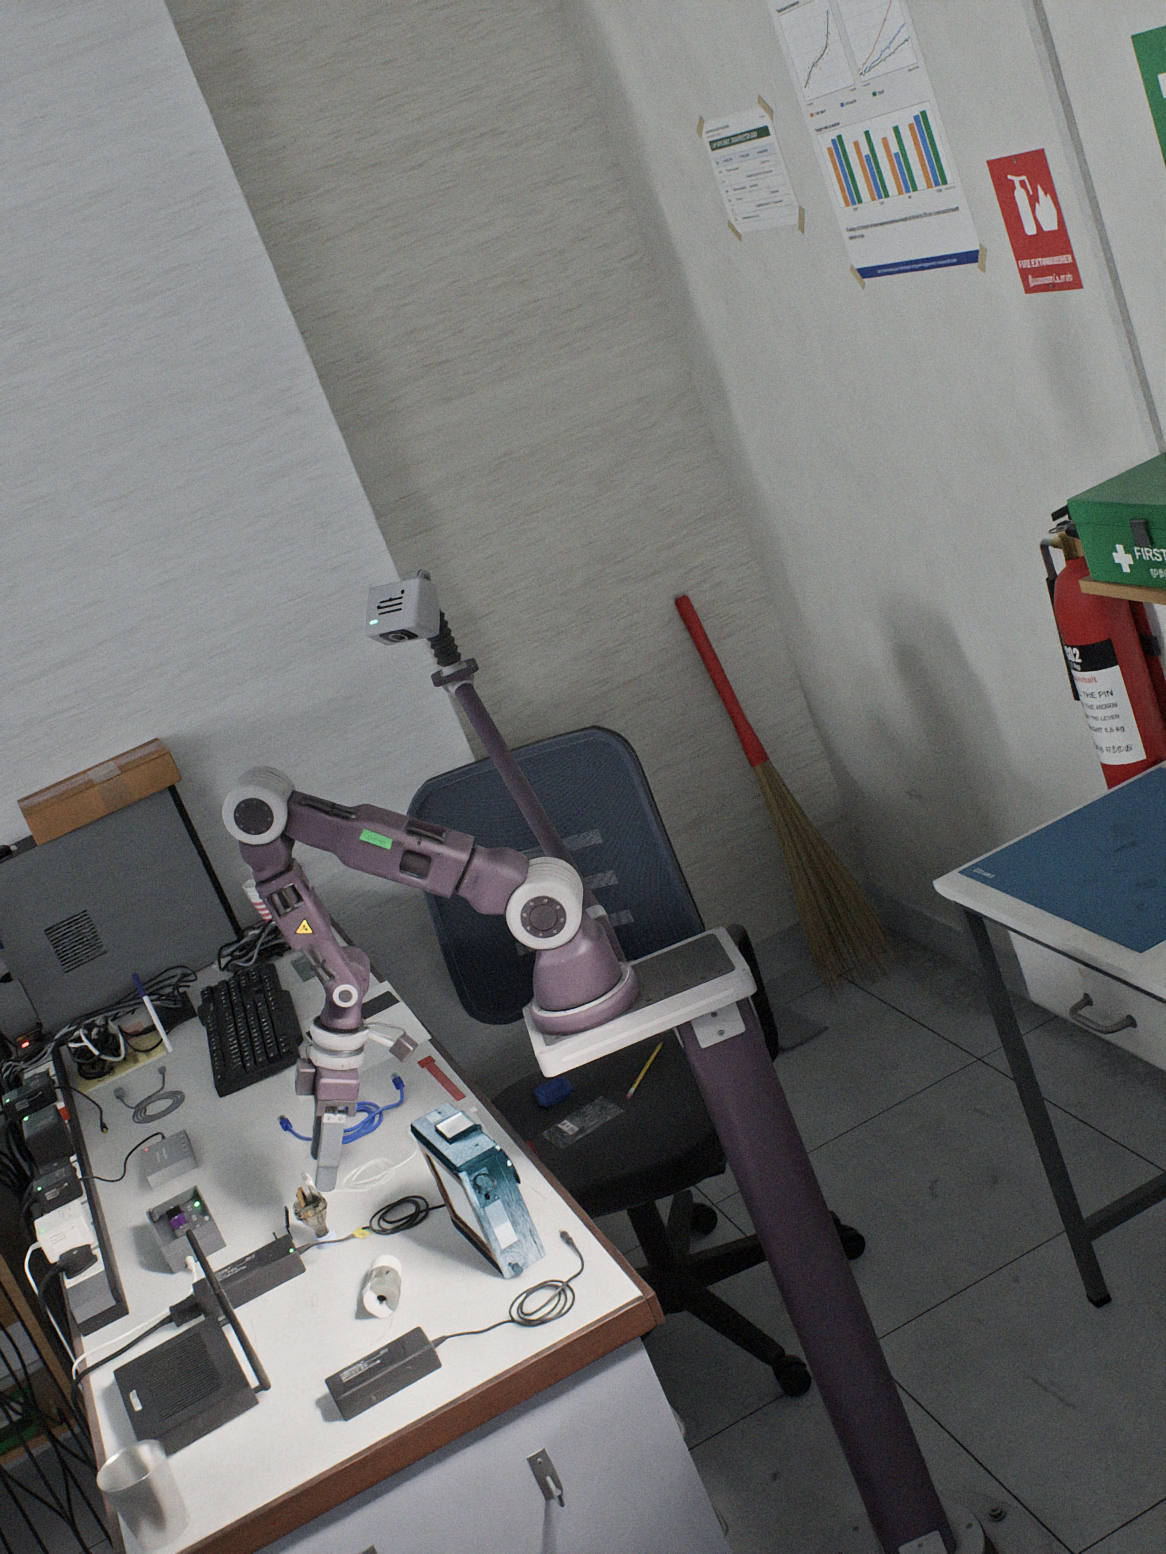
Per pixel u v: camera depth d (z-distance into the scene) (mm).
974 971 4139
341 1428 2013
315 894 2219
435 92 3865
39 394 3374
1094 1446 2712
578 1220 2230
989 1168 3437
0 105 3274
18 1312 2944
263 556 3555
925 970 4227
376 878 3733
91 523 3440
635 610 4198
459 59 3870
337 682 3642
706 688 4287
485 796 3352
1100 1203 3227
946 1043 3900
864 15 2916
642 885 3315
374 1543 1999
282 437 3530
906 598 3669
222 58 3716
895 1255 3296
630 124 3873
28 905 3356
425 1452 1979
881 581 3737
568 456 4088
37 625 3438
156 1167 2732
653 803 3280
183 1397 2120
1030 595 3231
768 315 3678
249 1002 3195
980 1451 2784
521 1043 3896
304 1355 2170
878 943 4433
